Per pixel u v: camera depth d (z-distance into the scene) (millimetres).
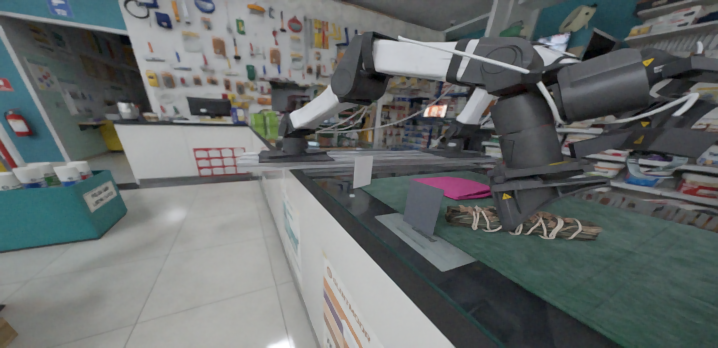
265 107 4598
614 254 264
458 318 180
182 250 1571
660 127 207
